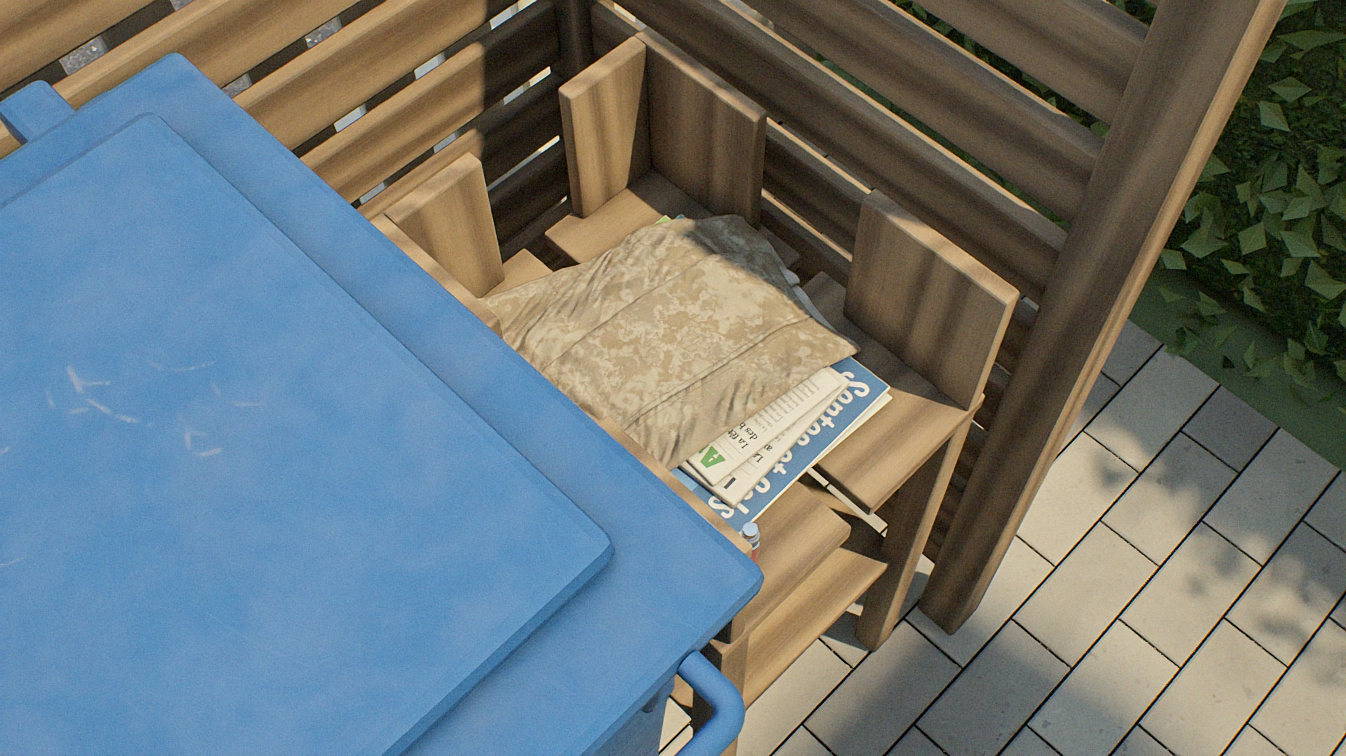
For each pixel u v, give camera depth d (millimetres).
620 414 1106
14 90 1105
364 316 716
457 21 1286
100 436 675
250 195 789
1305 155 1656
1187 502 1767
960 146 1067
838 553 1433
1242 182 1763
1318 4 1506
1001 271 1133
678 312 1140
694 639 641
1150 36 825
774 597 1045
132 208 755
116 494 657
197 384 691
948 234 1157
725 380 1116
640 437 1096
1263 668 1639
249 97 1156
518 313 1191
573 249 1235
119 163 773
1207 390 1862
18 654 612
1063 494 1776
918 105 1074
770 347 1133
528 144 1508
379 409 682
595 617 645
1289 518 1751
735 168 1165
